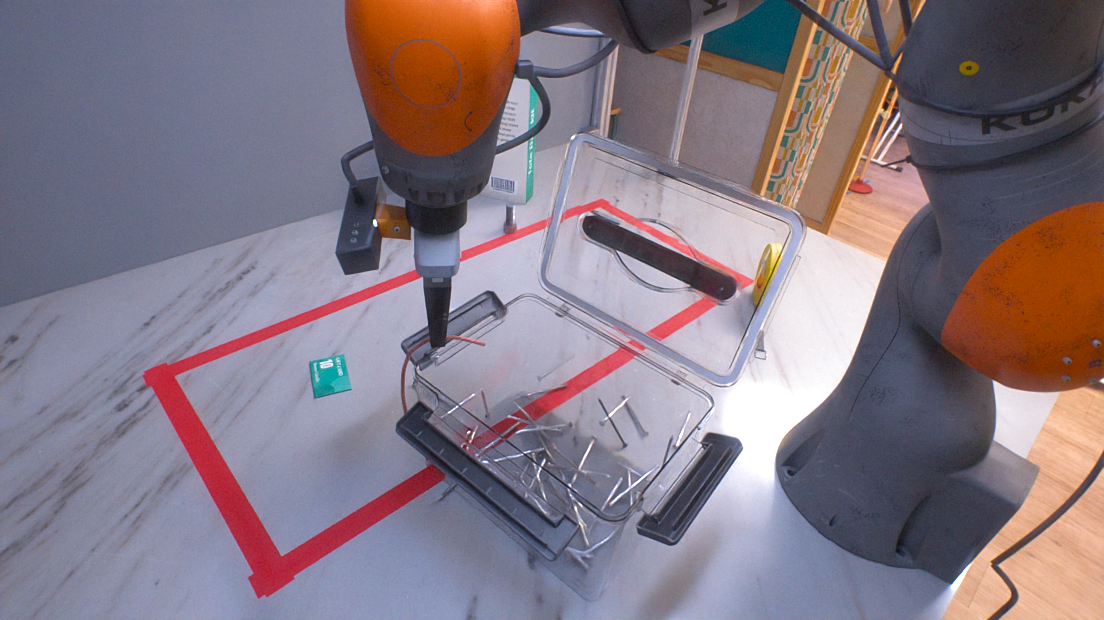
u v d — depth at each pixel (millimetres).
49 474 745
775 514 769
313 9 1101
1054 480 1965
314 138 1224
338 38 1158
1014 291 489
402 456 804
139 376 890
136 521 702
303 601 641
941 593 697
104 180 1008
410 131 433
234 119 1101
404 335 1007
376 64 399
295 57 1121
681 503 588
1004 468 663
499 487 599
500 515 581
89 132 961
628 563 701
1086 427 2177
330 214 1323
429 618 635
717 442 660
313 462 786
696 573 697
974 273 509
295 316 1028
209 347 951
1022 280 483
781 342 1060
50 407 831
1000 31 388
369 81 414
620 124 2434
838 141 2666
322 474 772
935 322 585
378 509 736
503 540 714
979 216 485
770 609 668
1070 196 455
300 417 847
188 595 638
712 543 729
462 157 459
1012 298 493
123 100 971
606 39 1638
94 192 1006
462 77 405
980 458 663
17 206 944
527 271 1191
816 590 689
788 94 1860
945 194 500
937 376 657
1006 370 536
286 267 1146
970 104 439
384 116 432
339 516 725
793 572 706
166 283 1079
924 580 709
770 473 822
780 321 1111
